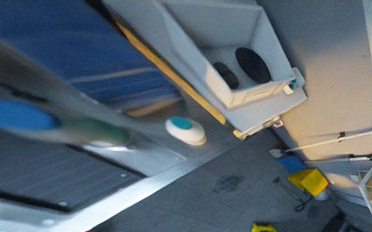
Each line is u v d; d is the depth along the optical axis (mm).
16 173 285
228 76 459
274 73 578
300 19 509
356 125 785
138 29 360
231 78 467
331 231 2615
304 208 2219
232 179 1353
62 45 252
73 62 262
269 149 1564
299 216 2175
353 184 1503
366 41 459
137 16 355
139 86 321
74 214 344
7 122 184
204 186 1204
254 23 445
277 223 1885
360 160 1052
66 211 327
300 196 2092
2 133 268
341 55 534
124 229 936
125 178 384
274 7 523
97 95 287
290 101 721
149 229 1021
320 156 1374
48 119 202
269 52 511
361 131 802
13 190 286
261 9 408
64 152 316
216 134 520
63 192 325
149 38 375
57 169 314
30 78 277
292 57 653
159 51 391
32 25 232
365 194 996
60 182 320
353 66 543
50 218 324
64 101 306
